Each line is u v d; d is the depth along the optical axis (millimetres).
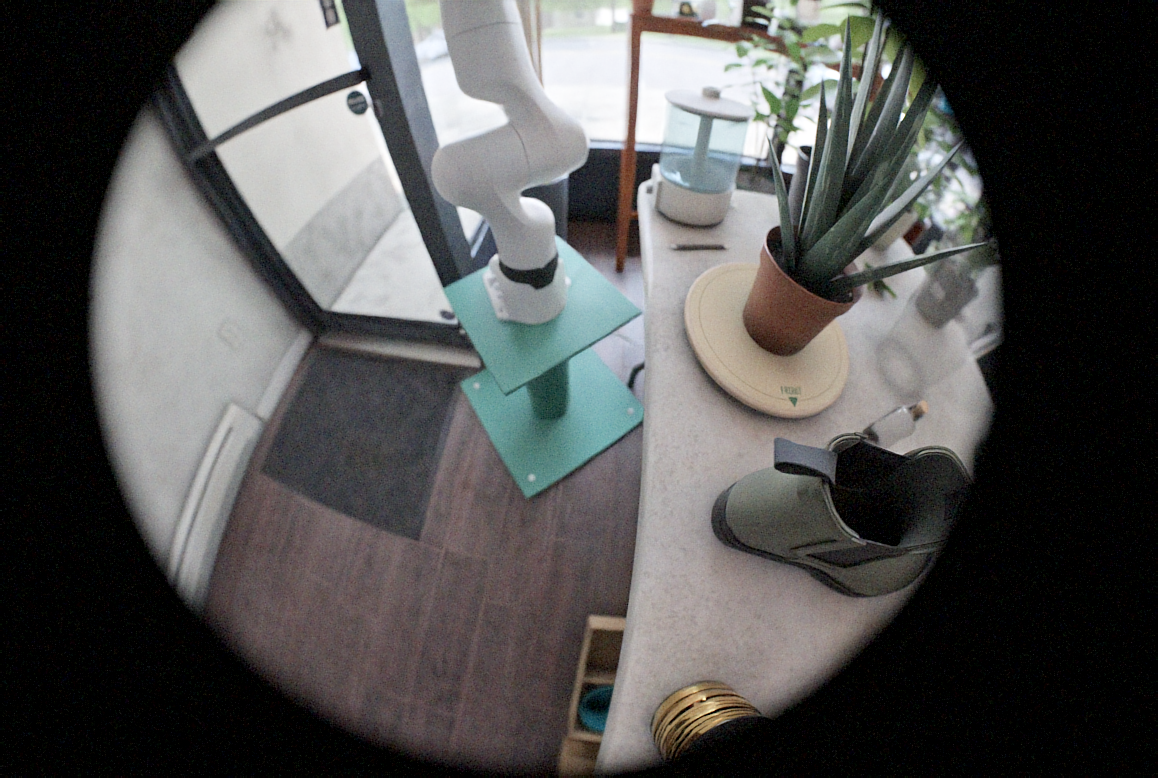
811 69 510
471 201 441
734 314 392
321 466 1019
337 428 1121
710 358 356
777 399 312
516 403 1148
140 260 546
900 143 135
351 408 1177
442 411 1153
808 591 197
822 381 316
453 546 858
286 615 644
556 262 610
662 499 289
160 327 647
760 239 528
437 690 551
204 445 807
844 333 383
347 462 1032
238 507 886
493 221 497
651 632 207
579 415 1101
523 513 919
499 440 1065
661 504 286
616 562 800
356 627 663
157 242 602
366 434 1104
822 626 167
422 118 596
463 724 477
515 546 854
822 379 317
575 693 499
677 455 316
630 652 199
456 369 1270
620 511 898
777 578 215
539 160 433
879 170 163
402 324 1278
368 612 702
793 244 278
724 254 506
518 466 1004
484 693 553
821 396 304
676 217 554
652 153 1418
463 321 701
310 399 1210
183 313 742
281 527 858
